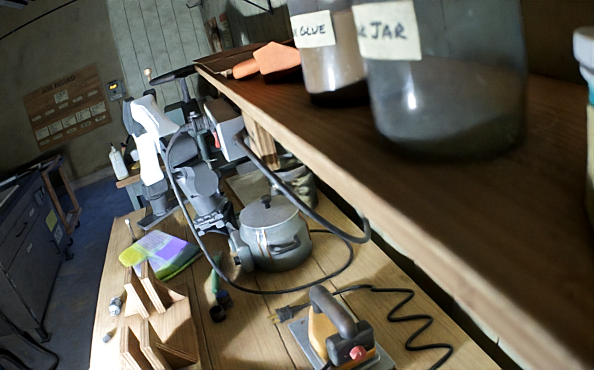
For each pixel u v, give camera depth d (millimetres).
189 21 2948
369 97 295
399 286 696
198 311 751
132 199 1932
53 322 2125
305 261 839
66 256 2917
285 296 746
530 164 157
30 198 2371
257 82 515
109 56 4314
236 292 788
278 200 859
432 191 158
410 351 549
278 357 603
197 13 2944
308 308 701
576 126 181
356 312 663
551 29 268
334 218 976
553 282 91
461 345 526
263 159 429
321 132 258
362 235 880
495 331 100
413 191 161
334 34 275
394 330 600
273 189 1011
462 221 133
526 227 118
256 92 446
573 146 161
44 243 2383
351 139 234
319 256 844
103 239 3152
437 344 537
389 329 605
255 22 1322
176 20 2906
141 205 1998
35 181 2545
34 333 2021
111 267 974
